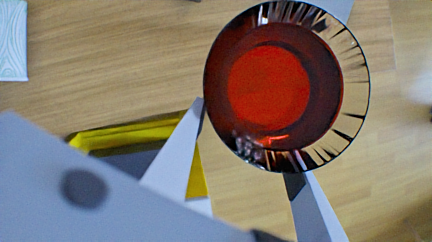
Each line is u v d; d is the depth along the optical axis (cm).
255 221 136.3
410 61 126.3
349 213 140.9
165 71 45.1
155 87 45.5
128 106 45.8
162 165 8.5
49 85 43.9
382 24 46.3
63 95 44.4
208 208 52.1
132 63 44.4
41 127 45.1
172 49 44.5
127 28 43.2
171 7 43.1
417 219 148.4
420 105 131.9
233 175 130.1
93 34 42.9
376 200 141.2
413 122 133.5
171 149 9.5
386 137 133.6
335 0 43.2
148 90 45.5
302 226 11.3
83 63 43.7
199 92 46.3
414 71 127.6
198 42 44.6
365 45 46.9
